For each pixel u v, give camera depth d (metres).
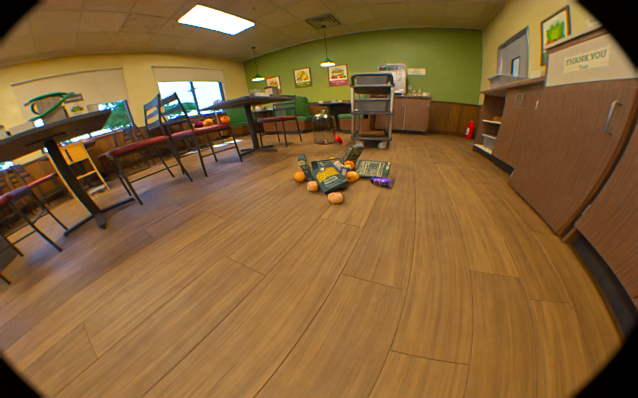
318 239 0.581
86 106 0.465
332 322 0.314
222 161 1.780
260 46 3.009
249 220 0.714
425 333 0.252
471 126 2.543
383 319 0.304
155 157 3.031
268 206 0.811
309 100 4.014
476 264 0.388
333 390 0.169
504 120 0.938
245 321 0.321
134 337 0.233
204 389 0.156
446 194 0.785
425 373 0.169
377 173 0.966
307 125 3.485
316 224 0.660
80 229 0.683
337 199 0.756
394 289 0.374
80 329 0.195
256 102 1.660
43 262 0.386
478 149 1.605
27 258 0.375
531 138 0.575
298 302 0.369
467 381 0.125
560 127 0.356
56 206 1.144
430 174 1.043
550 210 0.433
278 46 3.137
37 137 0.319
